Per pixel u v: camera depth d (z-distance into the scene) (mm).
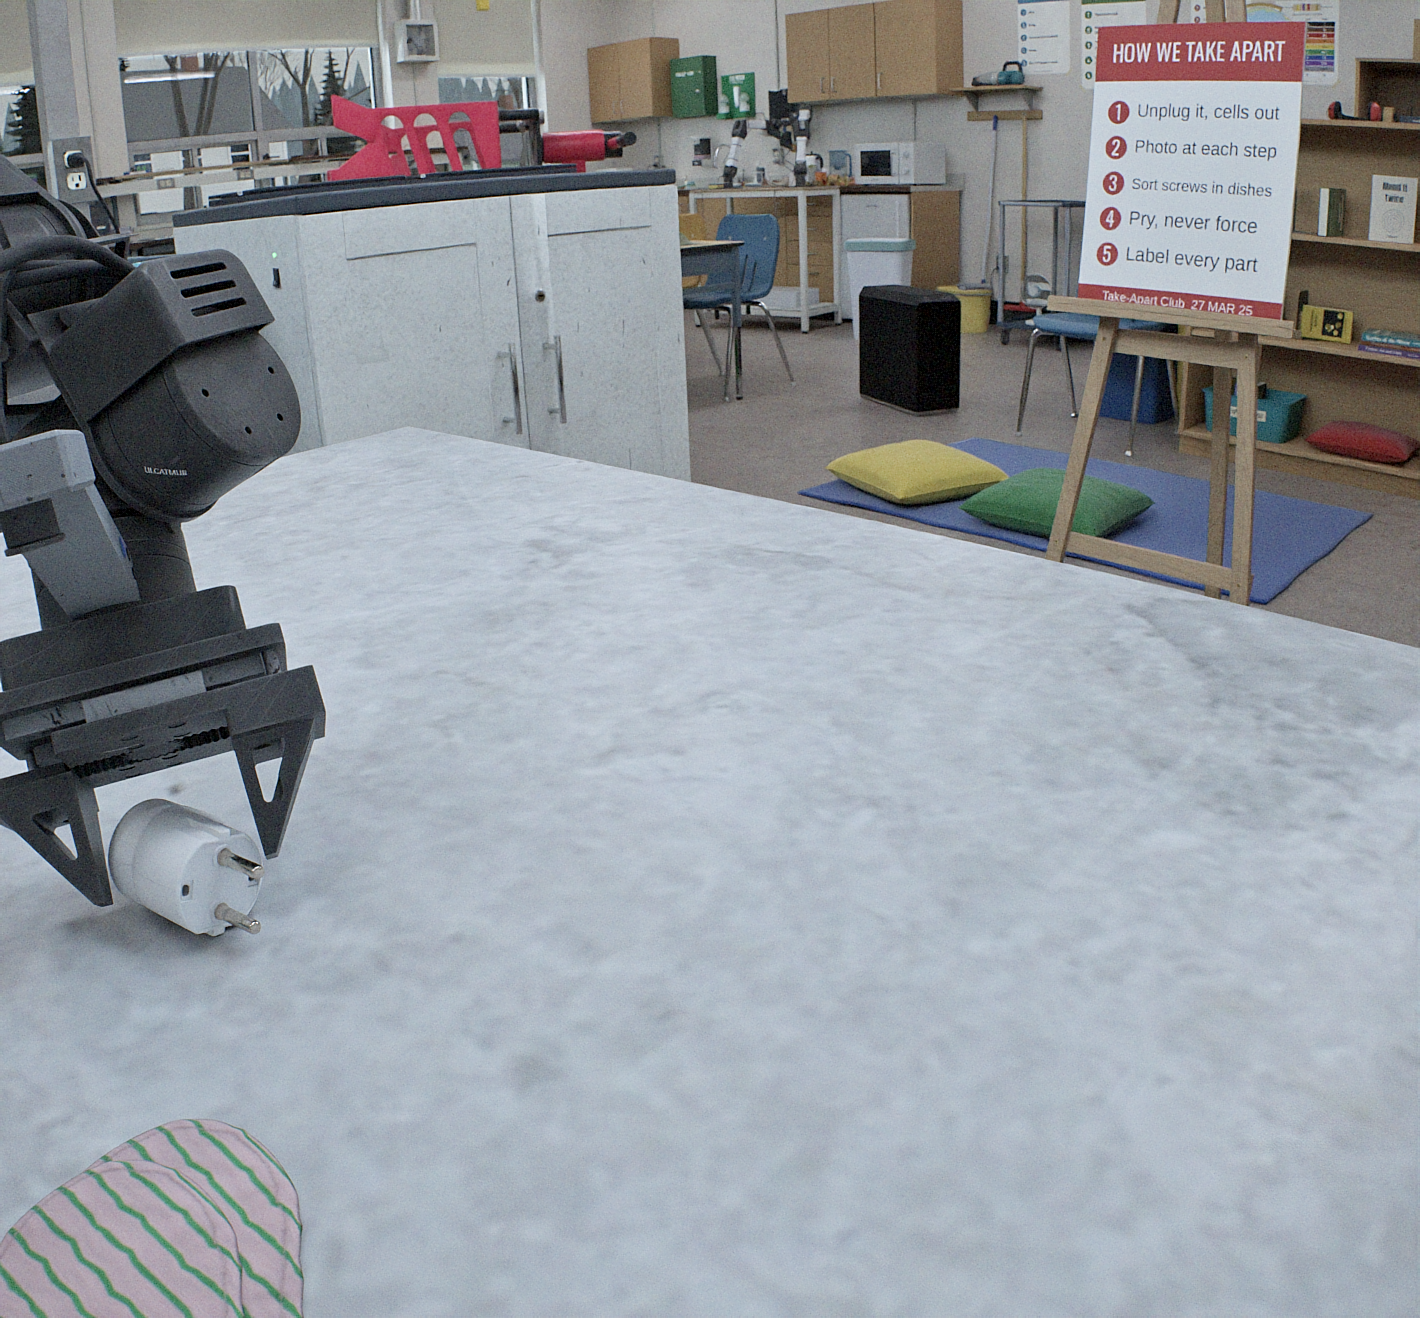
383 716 504
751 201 7558
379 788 444
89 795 371
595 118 8801
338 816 424
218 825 354
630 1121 278
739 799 426
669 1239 242
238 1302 219
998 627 568
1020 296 6882
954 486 3331
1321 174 3447
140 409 335
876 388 4807
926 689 506
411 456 982
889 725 476
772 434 4348
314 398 1635
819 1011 314
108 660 342
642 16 8501
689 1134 273
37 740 363
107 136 6323
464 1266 235
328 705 517
